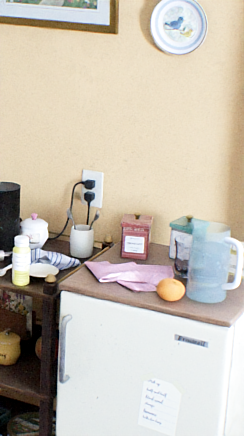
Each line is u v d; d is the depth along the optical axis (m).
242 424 2.810
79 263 3.004
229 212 2.967
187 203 3.025
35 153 3.239
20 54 3.163
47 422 2.936
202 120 2.927
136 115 3.026
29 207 3.309
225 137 2.907
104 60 3.027
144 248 2.882
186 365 2.600
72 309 2.726
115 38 2.989
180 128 2.968
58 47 3.091
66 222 3.195
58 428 2.866
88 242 3.055
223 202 2.967
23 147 3.255
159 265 2.856
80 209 3.215
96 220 3.198
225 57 2.840
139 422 2.722
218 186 2.960
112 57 3.011
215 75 2.869
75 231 3.052
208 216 3.003
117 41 2.989
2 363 3.080
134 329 2.647
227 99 2.872
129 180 3.100
